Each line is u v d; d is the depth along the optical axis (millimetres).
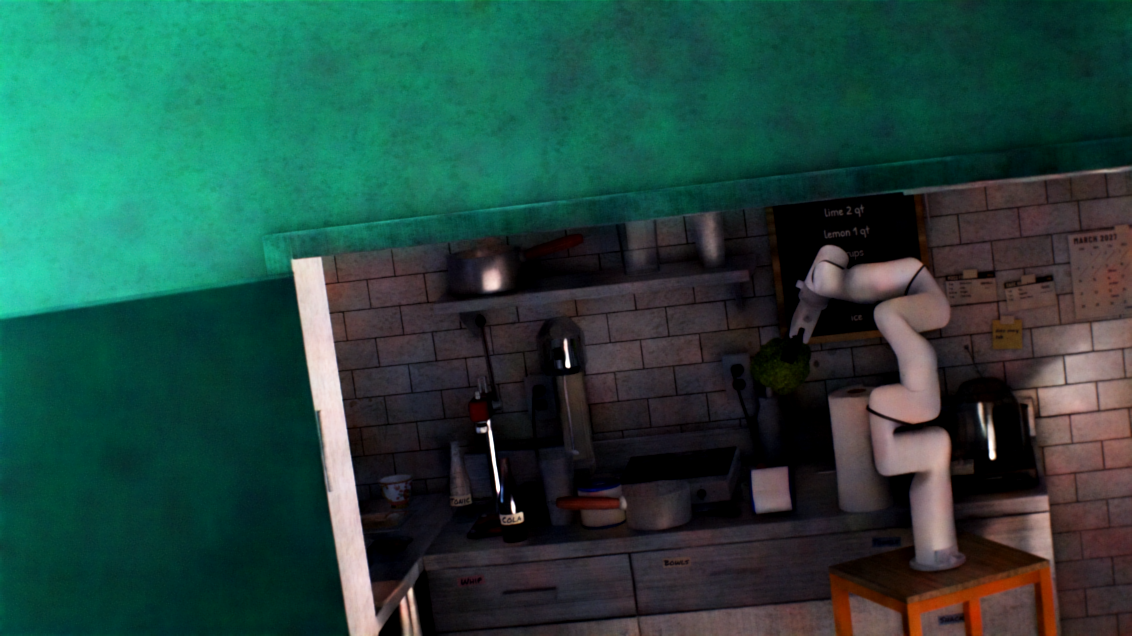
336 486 2720
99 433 2598
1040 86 2507
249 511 2625
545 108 2587
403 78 2604
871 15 2521
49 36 2654
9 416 2587
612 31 2563
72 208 2682
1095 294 6236
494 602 5932
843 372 6373
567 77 2578
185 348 2595
